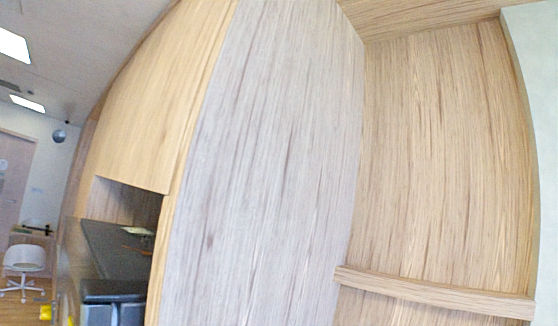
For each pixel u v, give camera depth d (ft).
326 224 1.939
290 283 1.564
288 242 1.544
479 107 1.774
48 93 7.127
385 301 1.882
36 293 7.115
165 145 1.212
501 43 1.694
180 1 2.490
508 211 1.435
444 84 2.047
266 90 1.387
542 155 1.234
